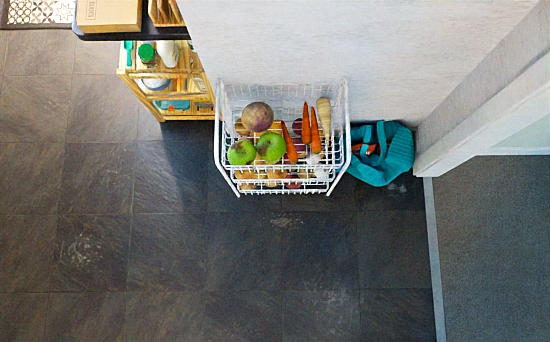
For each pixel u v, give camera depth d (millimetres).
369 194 2116
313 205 2104
